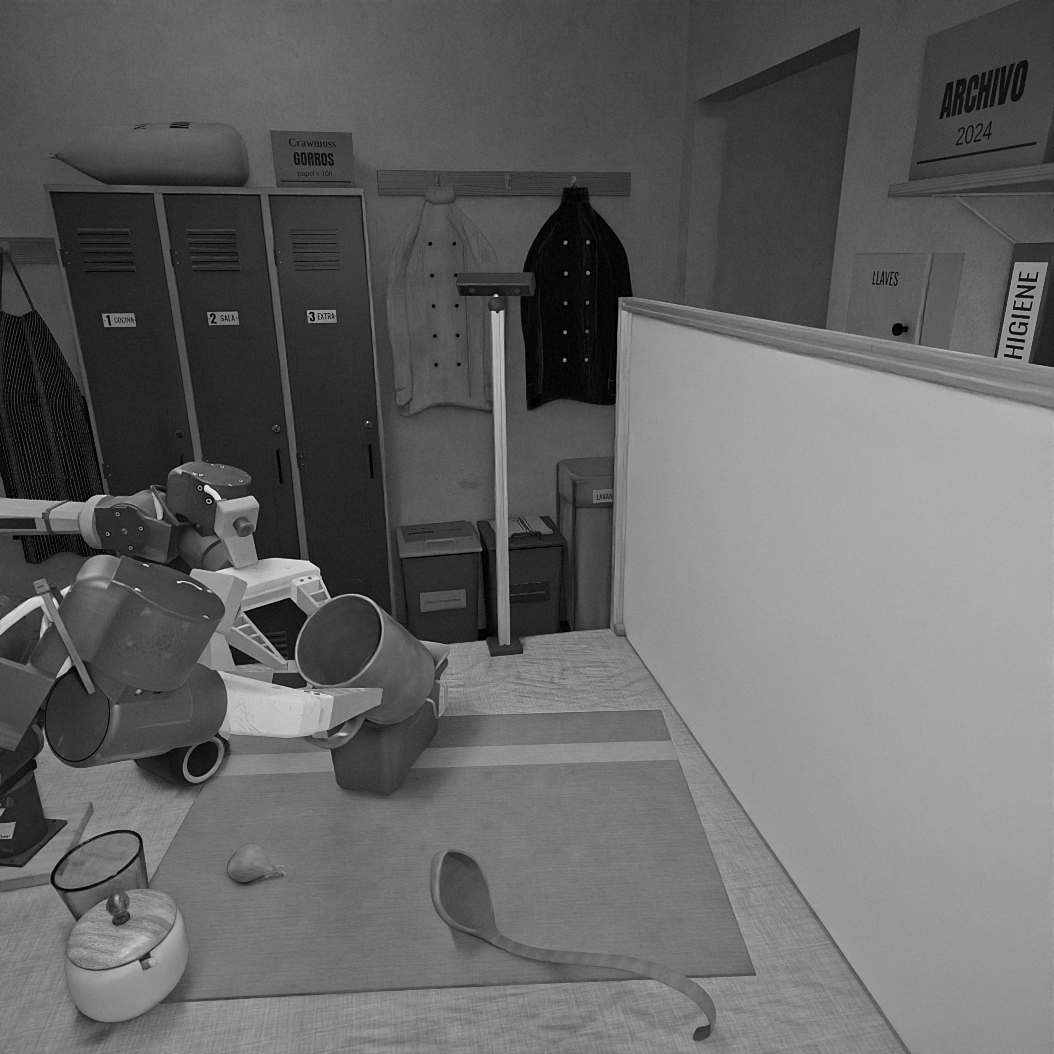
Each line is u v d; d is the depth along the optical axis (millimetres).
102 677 427
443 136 2822
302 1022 786
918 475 677
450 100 2791
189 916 906
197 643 440
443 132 2818
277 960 848
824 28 2070
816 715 868
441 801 1084
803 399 847
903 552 703
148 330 2511
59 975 842
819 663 854
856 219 1987
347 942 868
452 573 2993
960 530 633
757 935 877
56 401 2782
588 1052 753
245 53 2633
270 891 938
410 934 877
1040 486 555
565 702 1323
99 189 2370
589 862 975
